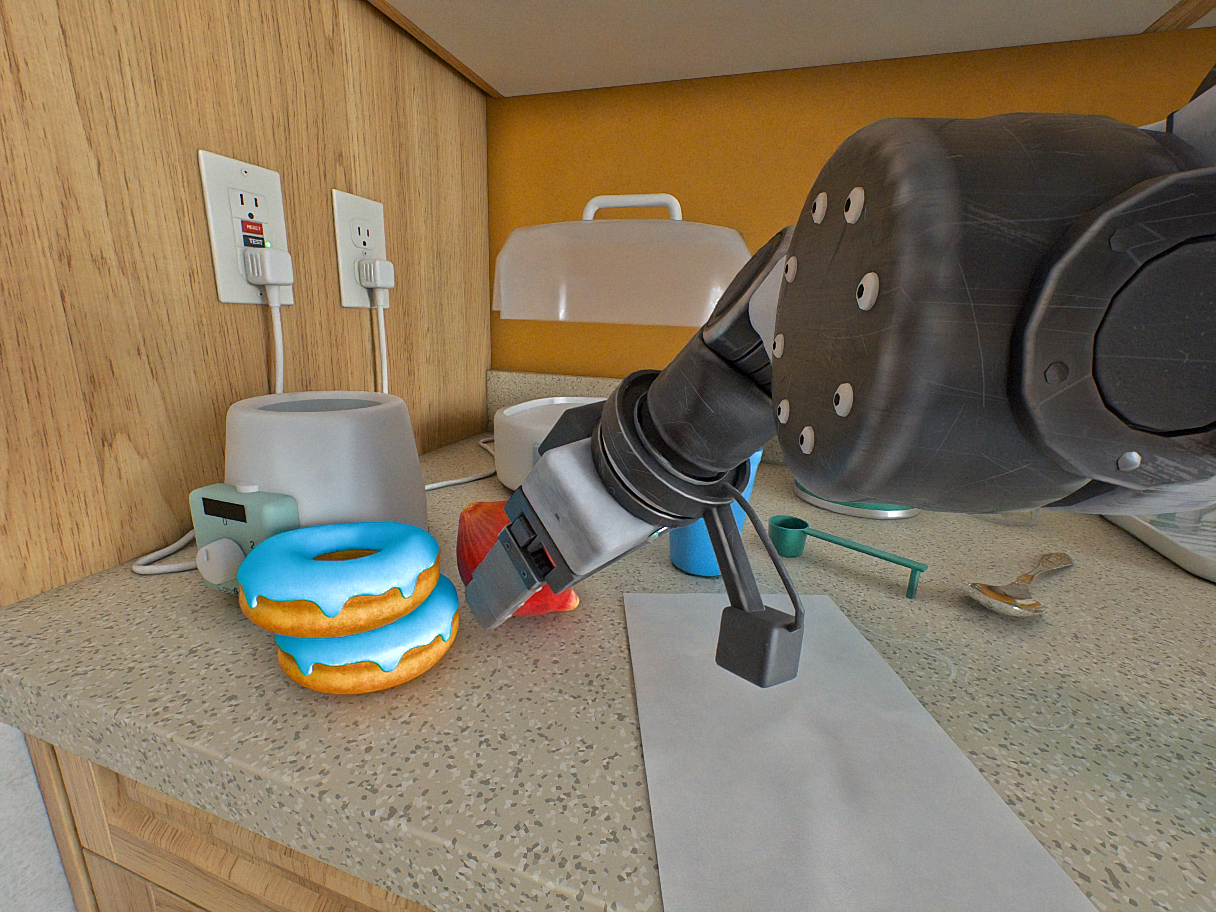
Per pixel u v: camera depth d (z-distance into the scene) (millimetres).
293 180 484
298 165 487
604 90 706
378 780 218
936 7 501
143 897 359
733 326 164
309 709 255
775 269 148
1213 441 56
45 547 345
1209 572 417
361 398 409
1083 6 492
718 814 208
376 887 276
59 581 354
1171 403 55
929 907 177
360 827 207
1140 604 383
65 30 326
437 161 672
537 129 746
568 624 332
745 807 211
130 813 350
